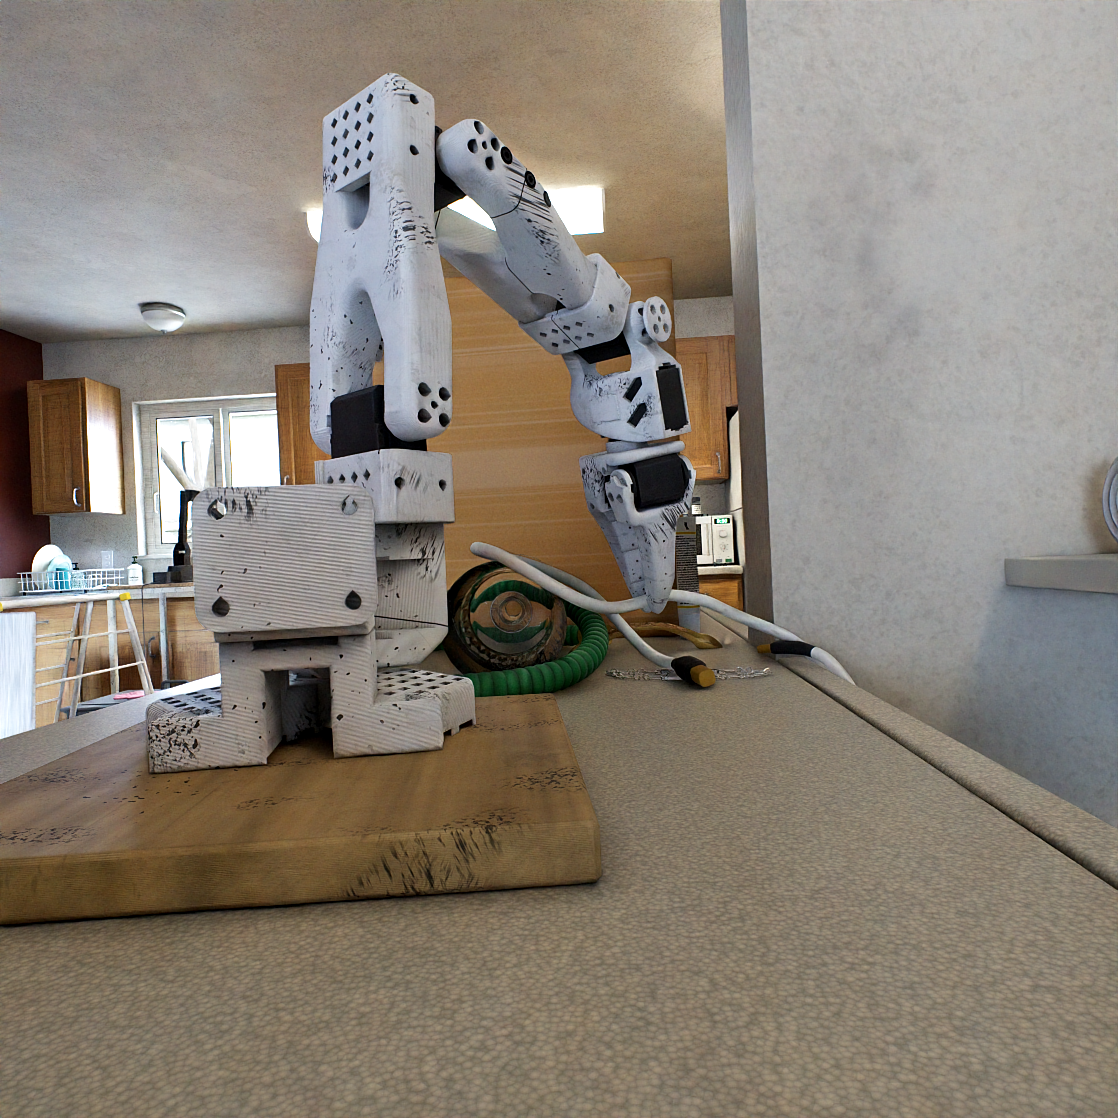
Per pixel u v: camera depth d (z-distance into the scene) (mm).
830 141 523
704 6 2084
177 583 3525
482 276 388
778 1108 103
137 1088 112
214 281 3892
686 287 4291
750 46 527
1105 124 509
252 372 4687
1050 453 513
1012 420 514
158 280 3846
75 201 3004
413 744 243
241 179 2892
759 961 139
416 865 171
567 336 417
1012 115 514
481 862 172
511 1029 122
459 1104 106
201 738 233
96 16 2020
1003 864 176
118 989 140
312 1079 113
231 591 226
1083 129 510
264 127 2560
